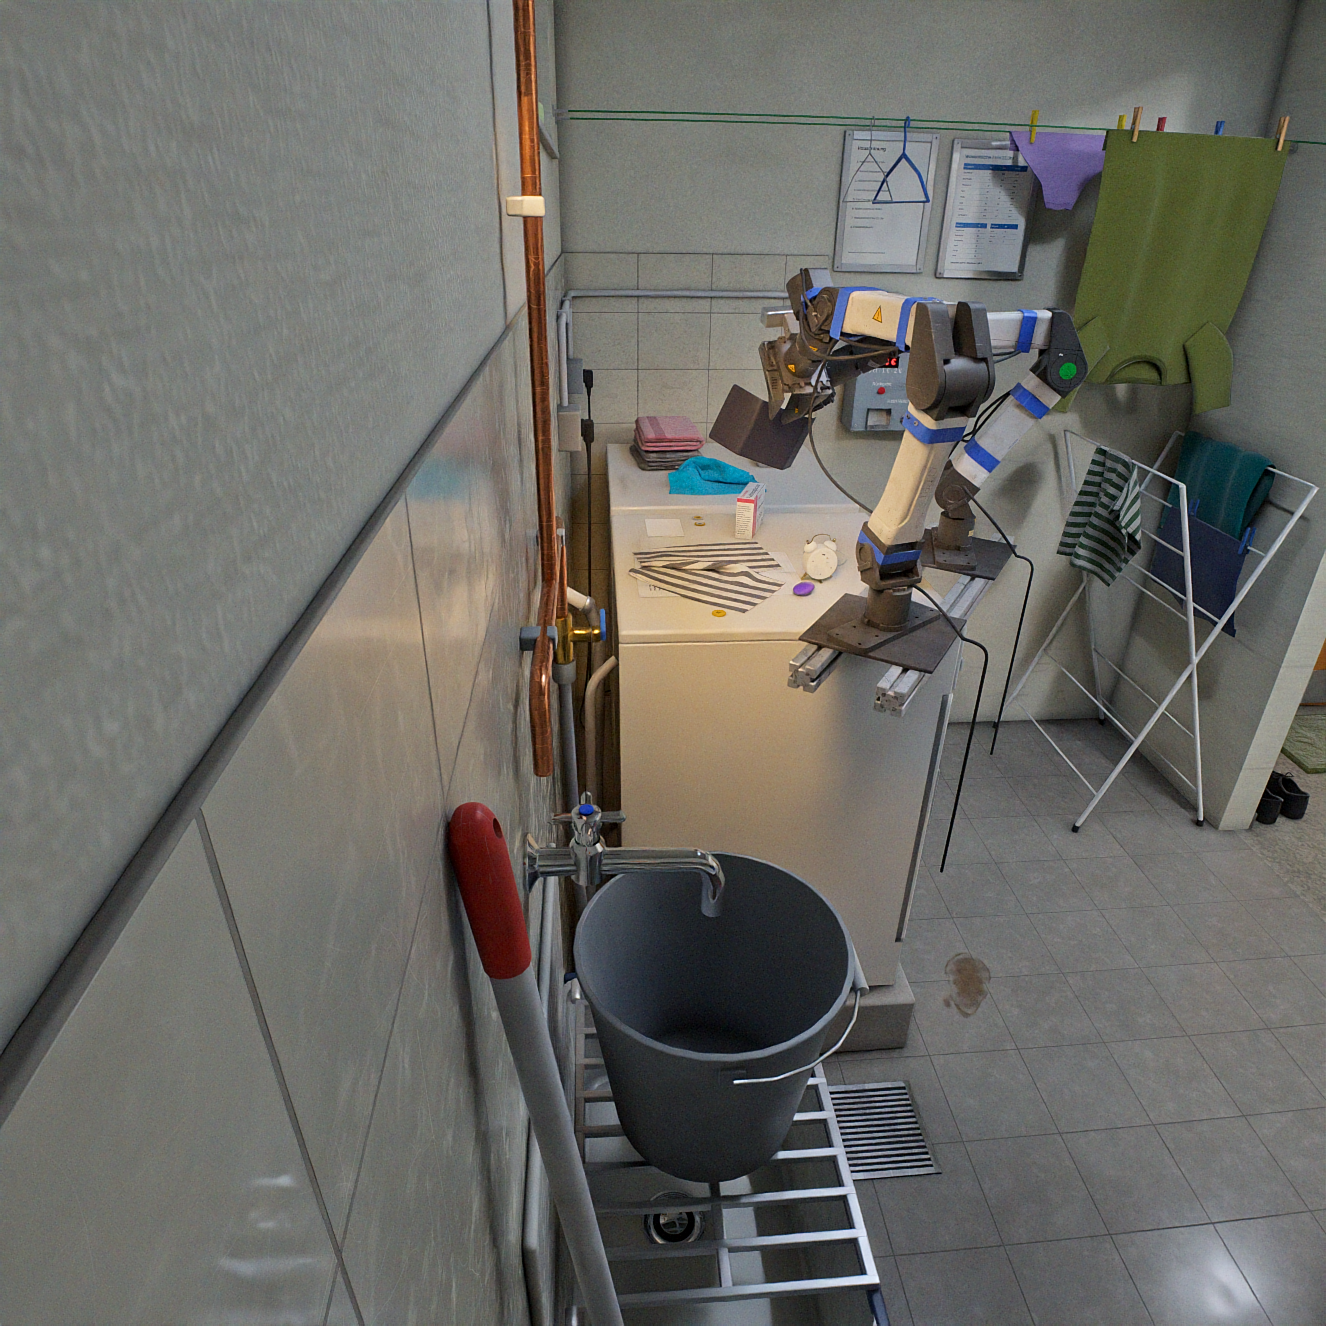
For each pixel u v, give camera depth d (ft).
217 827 0.532
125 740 0.465
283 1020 0.631
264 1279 0.573
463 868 1.325
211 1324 0.492
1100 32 6.925
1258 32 6.981
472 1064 1.502
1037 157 6.950
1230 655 8.073
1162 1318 4.515
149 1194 0.433
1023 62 6.998
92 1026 0.392
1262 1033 6.178
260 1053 0.586
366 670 0.889
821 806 5.132
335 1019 0.753
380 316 1.052
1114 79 7.093
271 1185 0.594
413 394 1.240
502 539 2.201
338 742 0.788
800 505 6.494
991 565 5.005
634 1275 3.393
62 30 0.407
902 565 4.062
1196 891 7.526
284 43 0.719
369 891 0.878
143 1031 0.436
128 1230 0.412
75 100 0.420
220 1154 0.517
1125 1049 6.071
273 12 0.692
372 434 1.007
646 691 4.681
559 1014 3.534
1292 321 7.175
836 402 8.224
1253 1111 5.618
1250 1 6.871
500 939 1.396
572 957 6.007
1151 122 7.264
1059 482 8.755
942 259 7.653
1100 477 7.819
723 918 3.468
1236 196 6.641
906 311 3.545
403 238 1.185
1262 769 7.971
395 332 1.131
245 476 0.636
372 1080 0.864
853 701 4.805
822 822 5.189
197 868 0.504
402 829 1.031
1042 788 8.894
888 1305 4.600
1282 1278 4.678
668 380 8.002
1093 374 7.307
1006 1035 6.186
